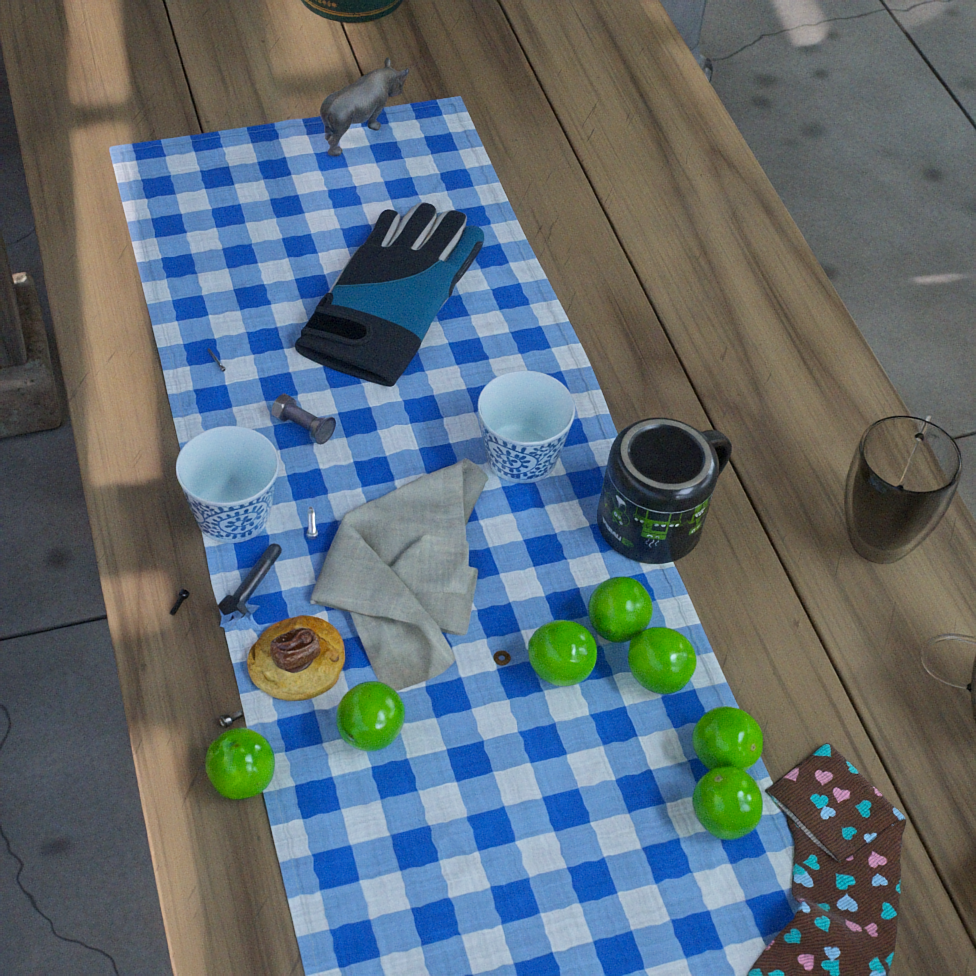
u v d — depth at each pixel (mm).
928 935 1193
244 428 1378
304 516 1405
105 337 1528
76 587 2318
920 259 2851
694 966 1167
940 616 1375
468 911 1184
